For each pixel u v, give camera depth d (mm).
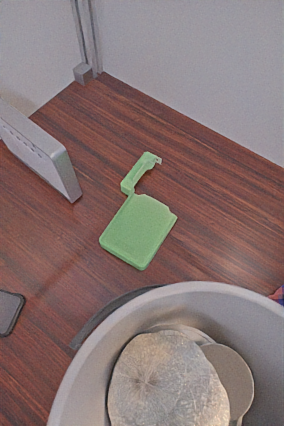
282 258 526
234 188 593
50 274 509
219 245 536
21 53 564
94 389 326
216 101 594
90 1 584
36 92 653
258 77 497
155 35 564
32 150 473
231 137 644
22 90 617
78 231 546
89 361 254
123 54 658
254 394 386
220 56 512
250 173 610
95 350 253
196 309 343
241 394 374
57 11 576
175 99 664
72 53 674
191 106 649
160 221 522
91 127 663
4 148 633
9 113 459
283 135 555
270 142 587
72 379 228
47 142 434
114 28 616
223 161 623
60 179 487
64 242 536
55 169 458
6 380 435
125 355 410
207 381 379
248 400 368
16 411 418
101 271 512
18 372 440
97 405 349
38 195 581
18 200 575
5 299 486
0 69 546
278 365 316
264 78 492
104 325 246
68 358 449
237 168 616
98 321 266
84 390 278
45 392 429
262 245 537
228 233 548
